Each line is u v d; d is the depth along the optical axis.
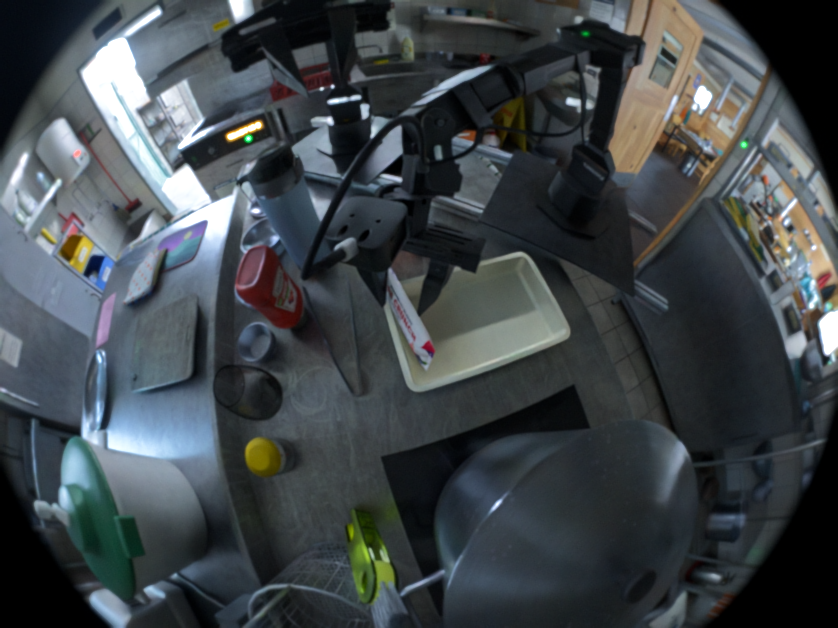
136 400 0.362
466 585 0.104
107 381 0.374
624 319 1.330
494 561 0.111
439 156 0.674
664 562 0.066
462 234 0.249
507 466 0.193
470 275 0.456
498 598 0.092
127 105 1.202
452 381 0.352
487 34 1.335
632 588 0.052
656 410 1.045
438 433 0.360
